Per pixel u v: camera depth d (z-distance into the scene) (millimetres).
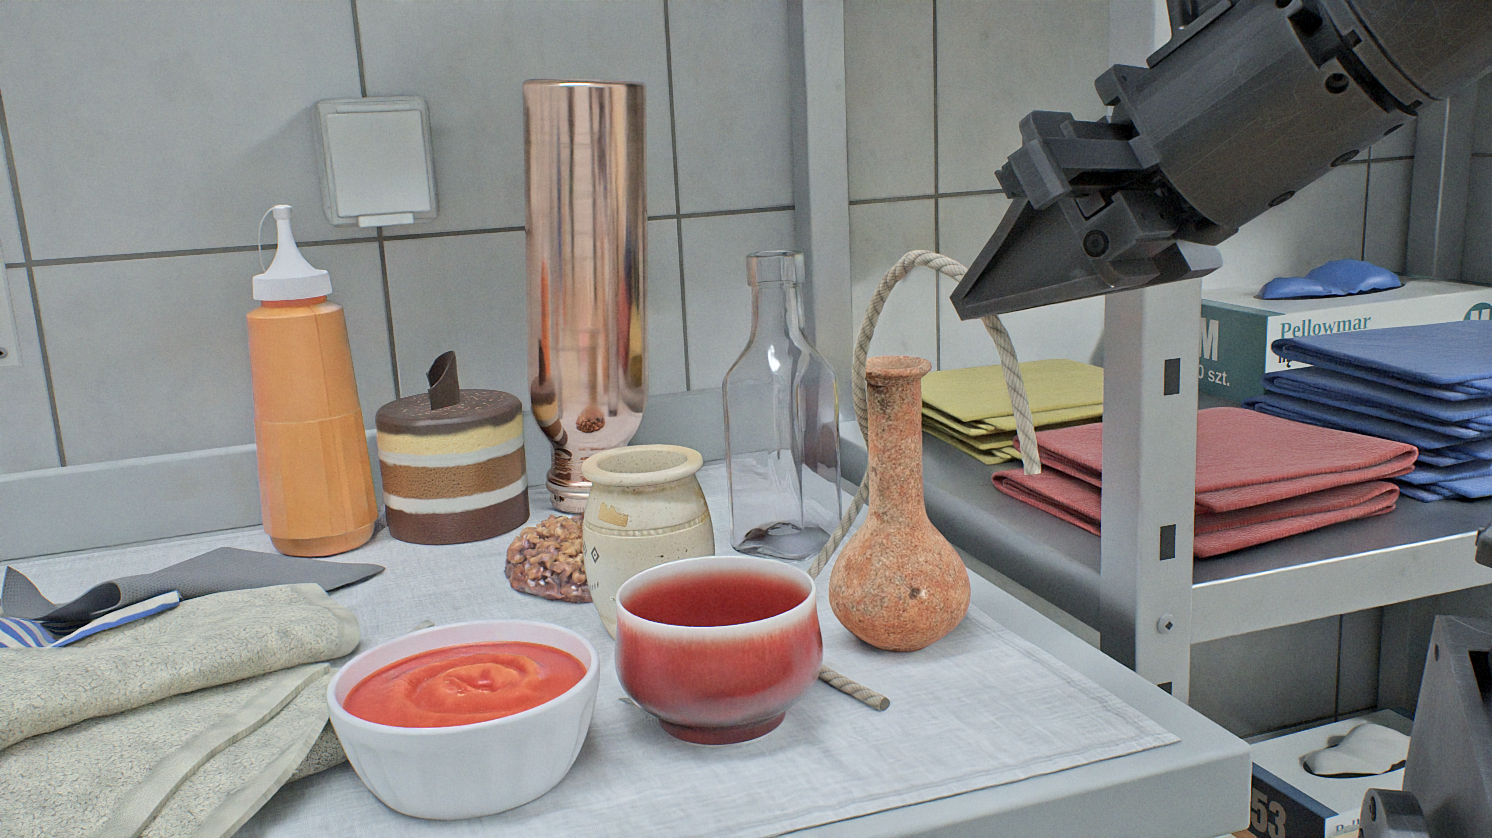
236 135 813
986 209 998
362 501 769
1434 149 1085
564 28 866
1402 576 653
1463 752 218
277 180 826
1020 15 975
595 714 551
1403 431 744
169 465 811
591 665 497
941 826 463
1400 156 1121
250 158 818
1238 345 934
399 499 776
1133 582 600
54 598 721
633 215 775
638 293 790
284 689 555
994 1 966
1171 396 582
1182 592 606
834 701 552
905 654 594
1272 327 907
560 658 528
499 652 536
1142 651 605
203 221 817
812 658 514
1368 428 754
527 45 860
